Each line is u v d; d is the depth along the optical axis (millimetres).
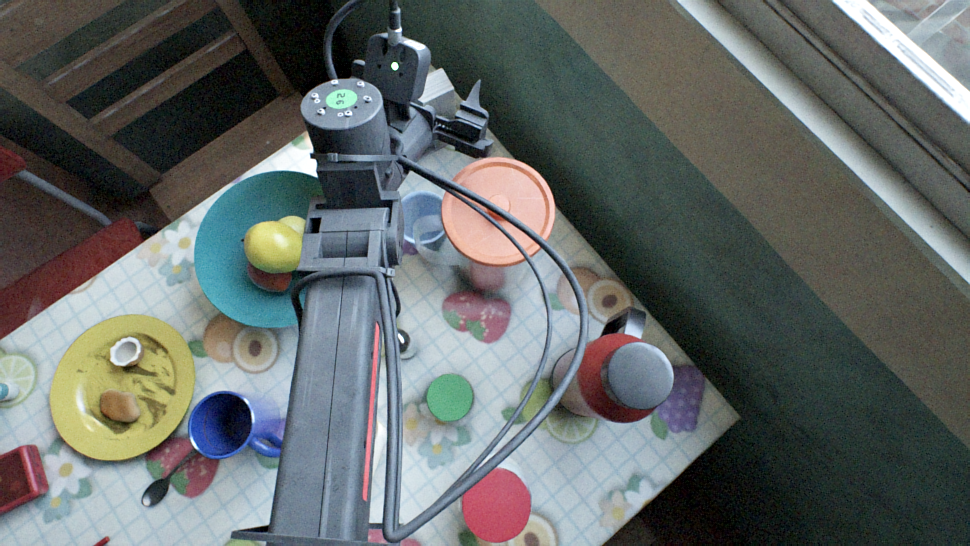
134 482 706
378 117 388
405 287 769
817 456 726
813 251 471
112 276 772
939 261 382
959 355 409
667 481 708
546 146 809
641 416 523
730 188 511
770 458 873
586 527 694
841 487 727
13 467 688
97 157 1266
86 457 714
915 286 402
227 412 718
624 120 586
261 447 633
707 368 845
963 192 361
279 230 678
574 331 754
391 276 372
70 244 1575
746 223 525
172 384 732
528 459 714
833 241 443
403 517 697
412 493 704
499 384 737
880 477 625
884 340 467
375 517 697
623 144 619
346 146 386
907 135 368
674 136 531
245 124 1191
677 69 467
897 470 587
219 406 688
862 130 393
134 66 1141
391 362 327
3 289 1089
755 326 638
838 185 403
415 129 477
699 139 502
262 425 659
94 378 734
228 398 691
